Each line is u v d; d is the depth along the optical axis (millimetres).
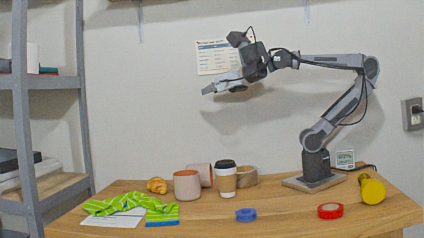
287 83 1176
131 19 1284
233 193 902
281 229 646
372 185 696
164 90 1213
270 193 898
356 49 1175
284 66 990
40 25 1320
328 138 1117
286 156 1119
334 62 991
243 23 1238
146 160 1162
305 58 1000
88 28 1294
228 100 1184
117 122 1203
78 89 1233
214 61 1217
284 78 1181
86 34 1290
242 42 1053
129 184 1078
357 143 1101
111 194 962
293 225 658
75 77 1175
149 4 1289
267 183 997
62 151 1197
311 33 1205
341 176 903
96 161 1177
